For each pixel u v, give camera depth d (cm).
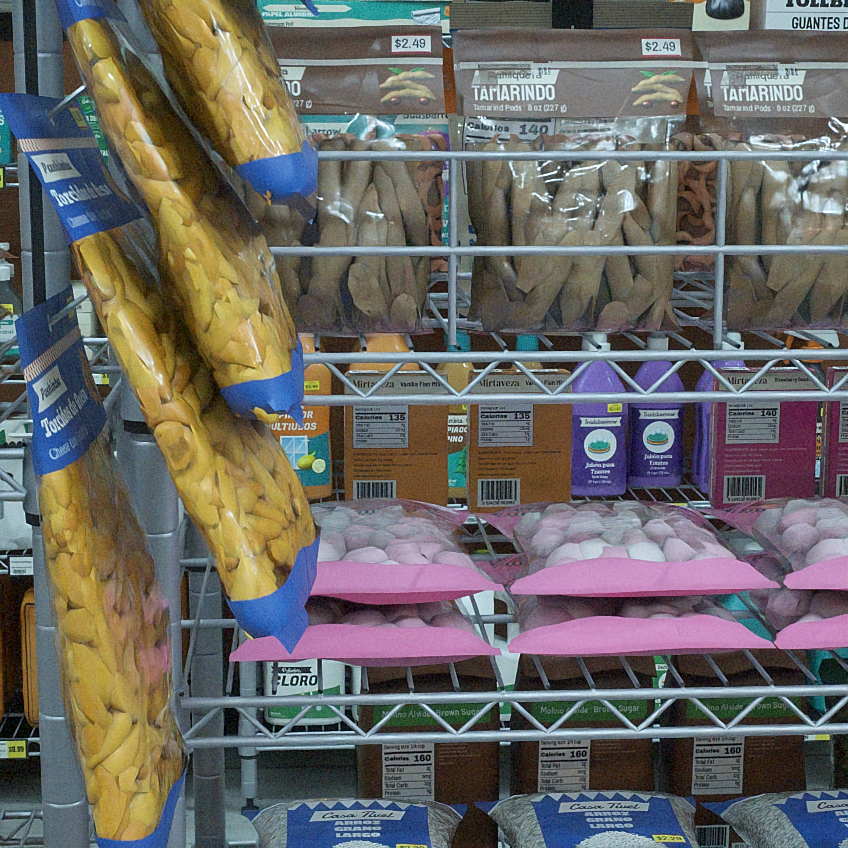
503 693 97.7
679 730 98.7
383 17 258.4
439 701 97.4
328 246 95.6
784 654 139.1
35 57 81.2
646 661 138.4
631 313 97.2
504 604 313.0
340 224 95.7
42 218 82.9
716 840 139.7
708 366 95.2
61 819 97.6
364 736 97.5
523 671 138.6
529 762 137.7
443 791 137.4
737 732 98.8
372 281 95.5
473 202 101.5
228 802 282.2
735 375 138.0
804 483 140.1
